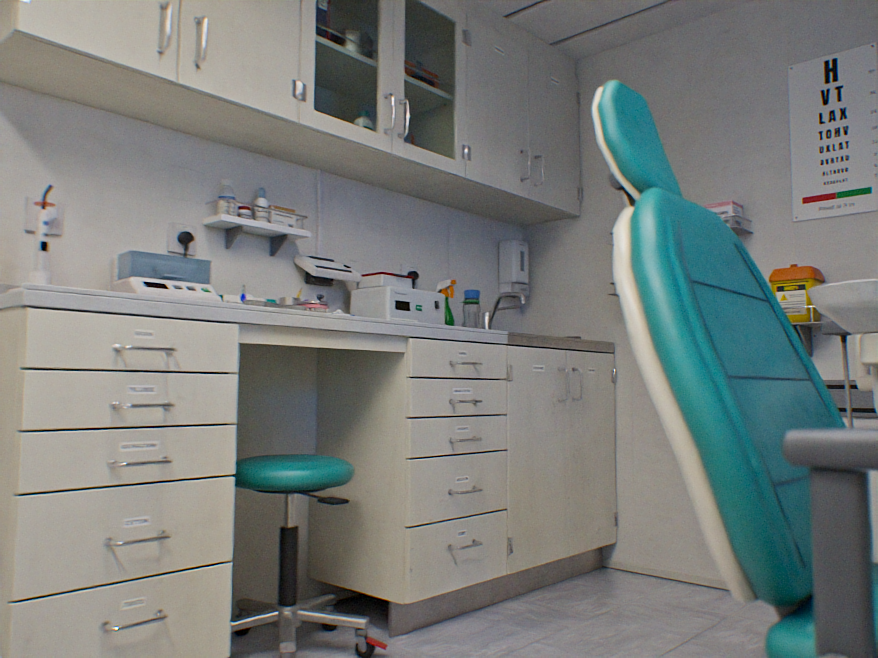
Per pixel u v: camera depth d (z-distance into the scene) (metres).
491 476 2.353
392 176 2.556
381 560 2.135
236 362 1.693
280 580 1.956
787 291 2.415
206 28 1.804
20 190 1.802
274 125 2.066
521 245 3.163
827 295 1.366
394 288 2.375
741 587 0.880
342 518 2.262
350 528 2.234
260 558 2.244
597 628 2.184
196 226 2.145
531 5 2.775
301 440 2.331
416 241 2.824
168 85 1.797
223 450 1.657
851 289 1.321
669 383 0.912
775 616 2.313
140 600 1.500
